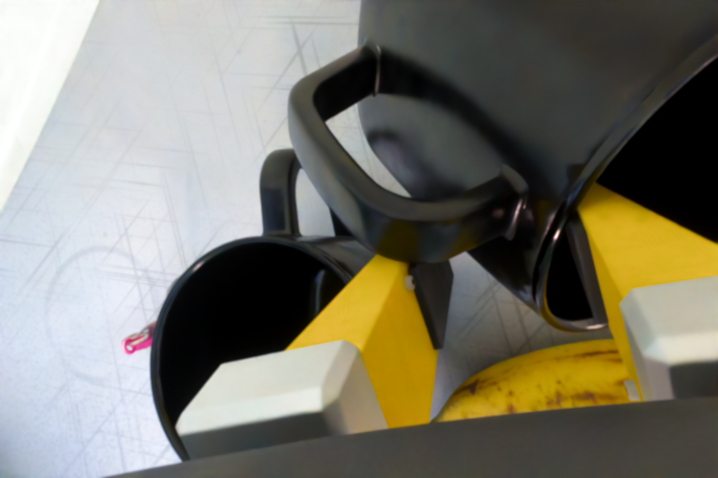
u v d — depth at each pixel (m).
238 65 0.283
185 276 0.173
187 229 0.293
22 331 0.326
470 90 0.109
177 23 0.293
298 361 0.063
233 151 0.284
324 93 0.125
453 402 0.221
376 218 0.092
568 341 0.233
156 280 0.299
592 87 0.089
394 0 0.130
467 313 0.246
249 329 0.224
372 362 0.071
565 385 0.200
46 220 0.321
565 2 0.097
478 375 0.225
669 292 0.053
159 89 0.298
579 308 0.134
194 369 0.193
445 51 0.115
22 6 0.439
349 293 0.090
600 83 0.089
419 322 0.098
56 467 0.318
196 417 0.061
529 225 0.100
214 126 0.288
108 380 0.308
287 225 0.173
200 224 0.291
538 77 0.096
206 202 0.289
